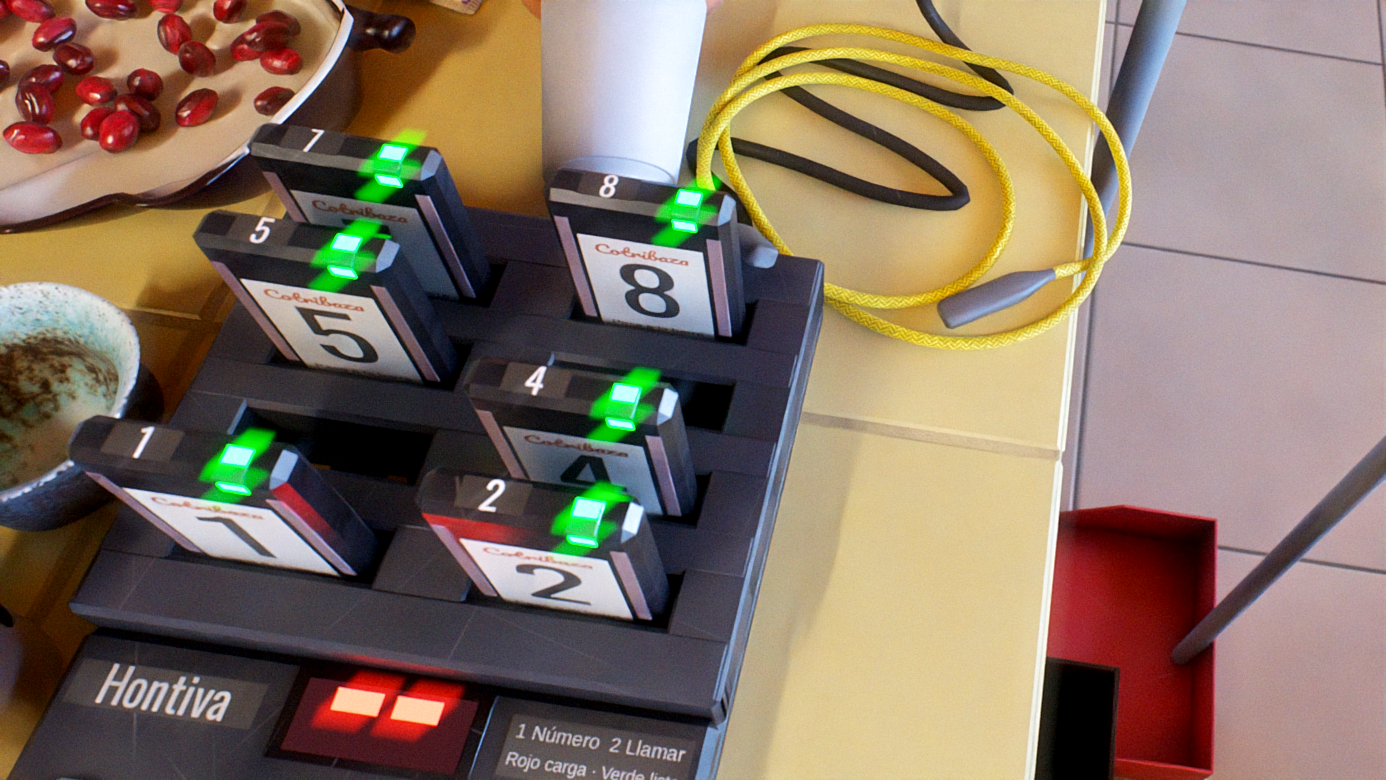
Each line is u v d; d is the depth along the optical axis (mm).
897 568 415
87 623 381
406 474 401
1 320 382
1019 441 446
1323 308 1634
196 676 346
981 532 424
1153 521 1381
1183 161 1754
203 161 466
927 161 505
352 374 394
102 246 455
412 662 343
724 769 374
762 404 396
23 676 350
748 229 421
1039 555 422
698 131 511
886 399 450
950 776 379
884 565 415
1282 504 1470
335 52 462
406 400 385
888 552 417
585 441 331
